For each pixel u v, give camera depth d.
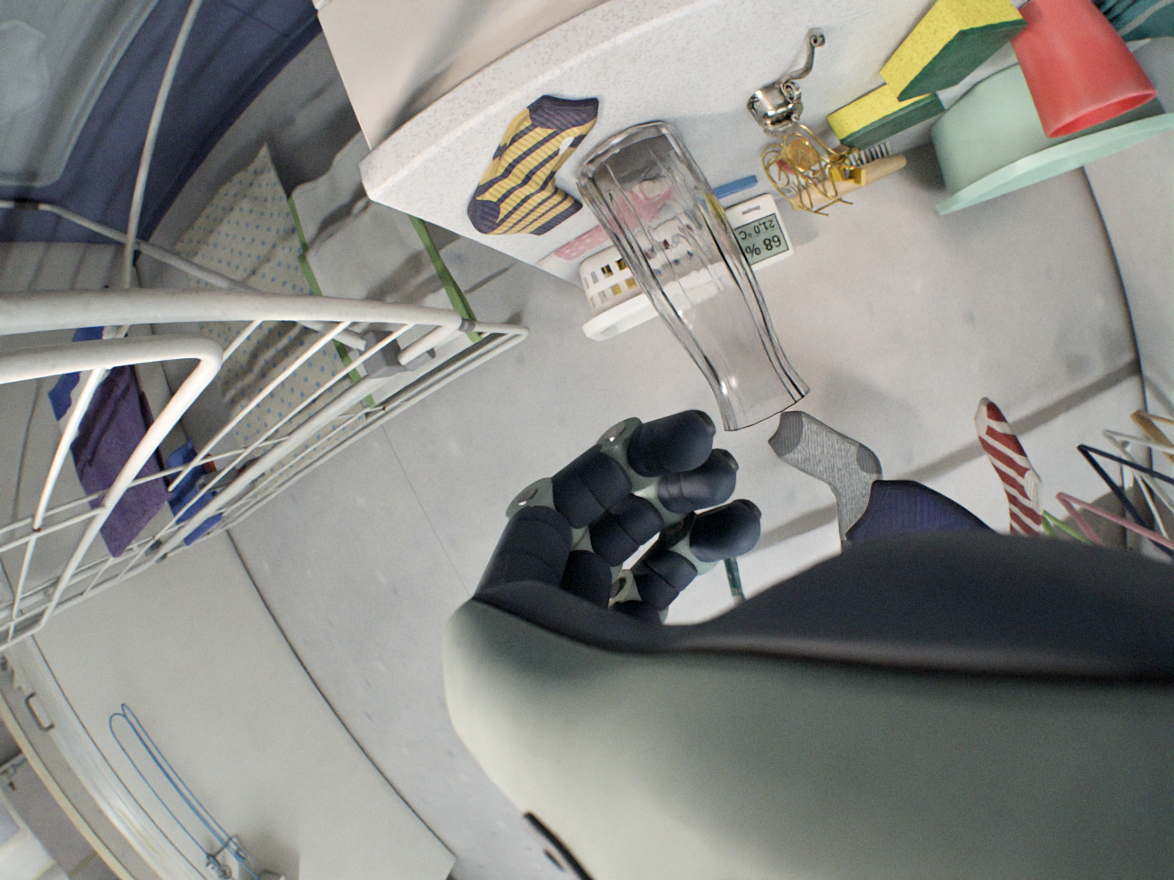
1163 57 0.172
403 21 0.194
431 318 0.379
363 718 1.056
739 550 0.099
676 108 0.247
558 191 0.300
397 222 0.531
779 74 0.234
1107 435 0.462
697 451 0.087
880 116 0.291
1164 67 0.180
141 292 0.134
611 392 0.709
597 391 0.713
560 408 0.732
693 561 0.109
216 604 0.894
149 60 0.455
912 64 0.212
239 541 0.999
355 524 0.884
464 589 0.861
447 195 0.244
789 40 0.195
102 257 0.773
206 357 0.183
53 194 0.526
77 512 0.631
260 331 0.696
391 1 0.190
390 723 1.033
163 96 0.398
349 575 0.925
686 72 0.208
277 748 0.874
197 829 0.599
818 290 0.606
